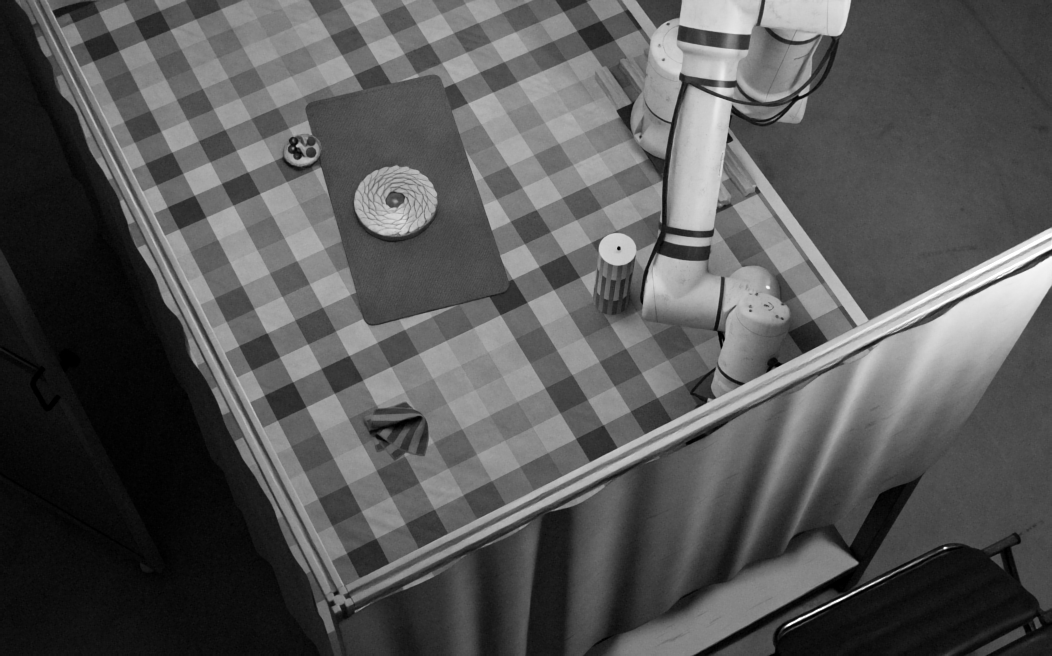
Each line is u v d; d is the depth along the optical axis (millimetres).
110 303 4332
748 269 2951
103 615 3921
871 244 4473
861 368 2432
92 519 3859
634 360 3326
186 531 4030
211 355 2371
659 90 3359
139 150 3546
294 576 2565
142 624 3913
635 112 3521
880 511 3540
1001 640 3940
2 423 3535
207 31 3705
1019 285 2510
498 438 3237
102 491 3556
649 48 3677
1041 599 3992
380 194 3468
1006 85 4746
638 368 3318
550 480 3196
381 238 3442
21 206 4472
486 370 3308
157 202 3483
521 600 2534
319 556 2234
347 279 3402
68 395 3064
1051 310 4386
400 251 3433
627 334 3355
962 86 4740
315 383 3286
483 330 3352
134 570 3978
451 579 2264
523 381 3298
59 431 3315
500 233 3464
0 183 4506
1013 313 2626
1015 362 4307
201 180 3512
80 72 2608
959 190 4565
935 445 3073
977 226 4509
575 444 3234
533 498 2275
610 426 3255
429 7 3751
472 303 3381
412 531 3139
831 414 2548
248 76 3647
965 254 4464
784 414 2423
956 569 3398
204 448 4138
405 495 3174
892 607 3337
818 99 4704
